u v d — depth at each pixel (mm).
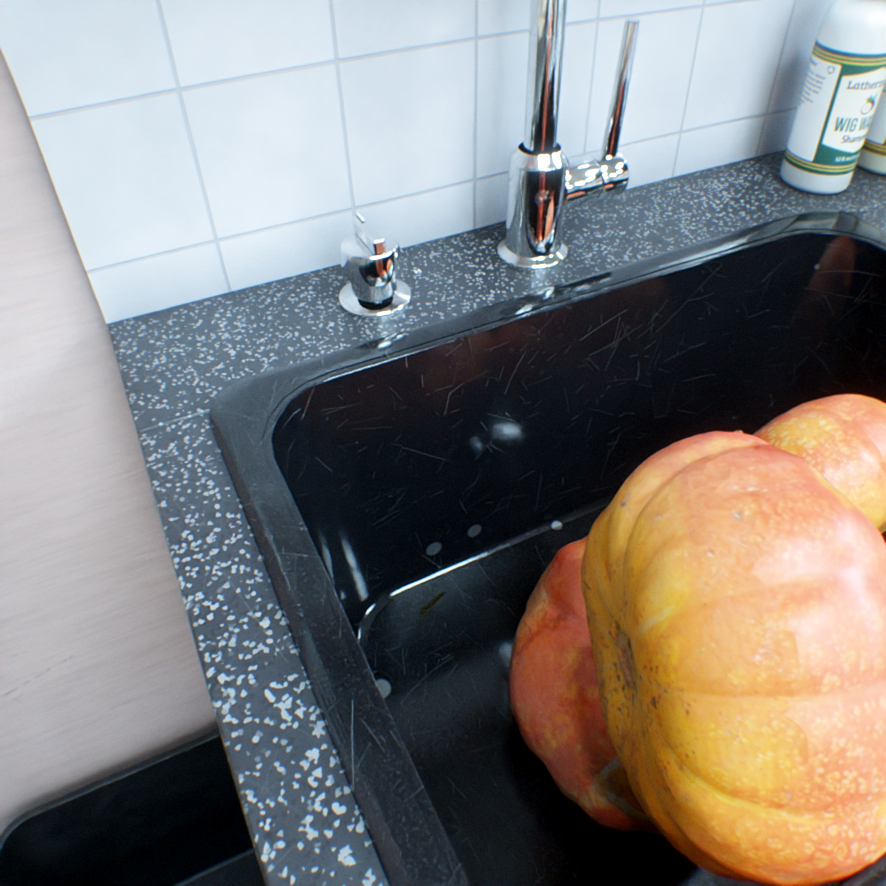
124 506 618
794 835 237
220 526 371
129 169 448
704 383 625
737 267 564
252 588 344
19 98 406
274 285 535
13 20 377
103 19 393
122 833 884
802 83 656
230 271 520
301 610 328
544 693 436
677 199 624
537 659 445
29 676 689
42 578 625
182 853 972
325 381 450
